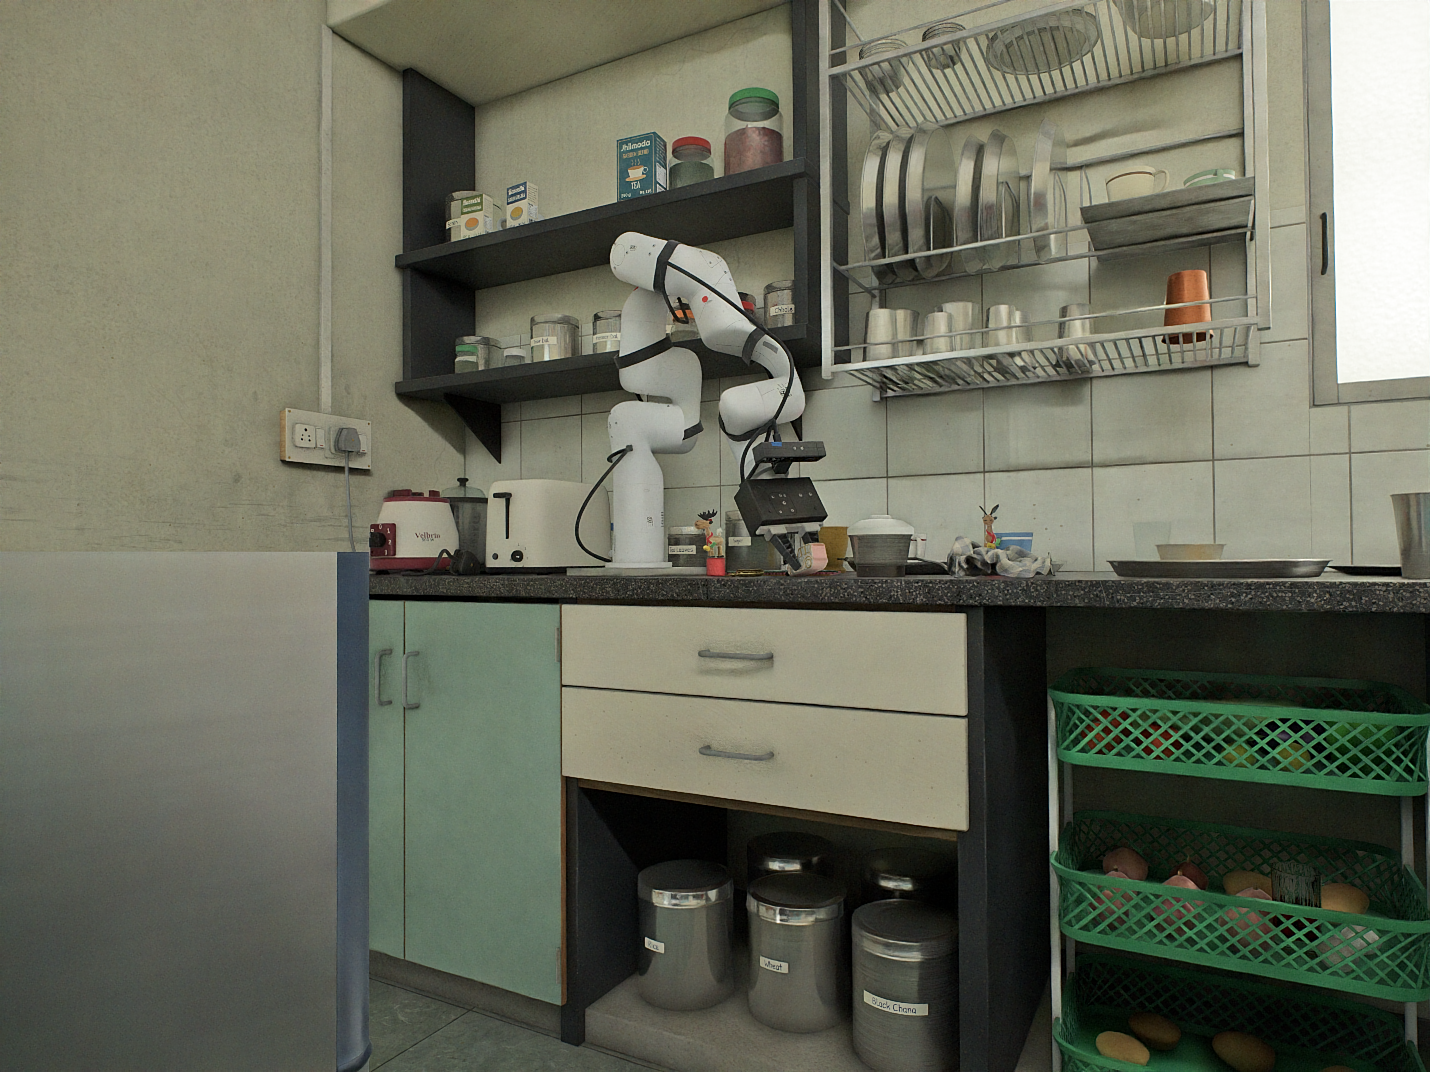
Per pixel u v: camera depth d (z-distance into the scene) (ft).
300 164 6.630
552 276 7.611
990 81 5.865
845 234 6.245
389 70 7.377
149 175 5.672
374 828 5.806
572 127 7.528
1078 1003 4.796
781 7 6.603
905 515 6.082
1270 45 5.109
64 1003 1.491
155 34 5.717
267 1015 1.696
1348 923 3.529
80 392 5.303
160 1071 1.580
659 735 4.764
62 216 5.233
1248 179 4.305
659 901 5.135
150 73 5.686
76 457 5.279
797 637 4.386
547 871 5.116
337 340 6.893
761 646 4.480
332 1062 1.772
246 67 6.263
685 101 6.994
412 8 6.596
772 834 6.152
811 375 6.429
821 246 5.338
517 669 5.243
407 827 5.662
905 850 5.797
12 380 5.000
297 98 6.616
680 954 5.093
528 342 7.703
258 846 1.691
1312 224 5.195
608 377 6.720
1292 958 3.631
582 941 5.127
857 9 6.317
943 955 4.434
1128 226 4.907
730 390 4.720
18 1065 1.450
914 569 5.050
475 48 7.116
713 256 4.944
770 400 4.711
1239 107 5.180
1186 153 5.308
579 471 7.421
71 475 5.255
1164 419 5.329
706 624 4.634
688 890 5.123
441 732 5.530
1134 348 5.412
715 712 4.602
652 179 6.198
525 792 5.202
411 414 7.530
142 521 5.603
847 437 6.291
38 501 5.103
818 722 4.327
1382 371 5.047
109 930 1.534
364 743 1.847
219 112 6.085
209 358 5.998
